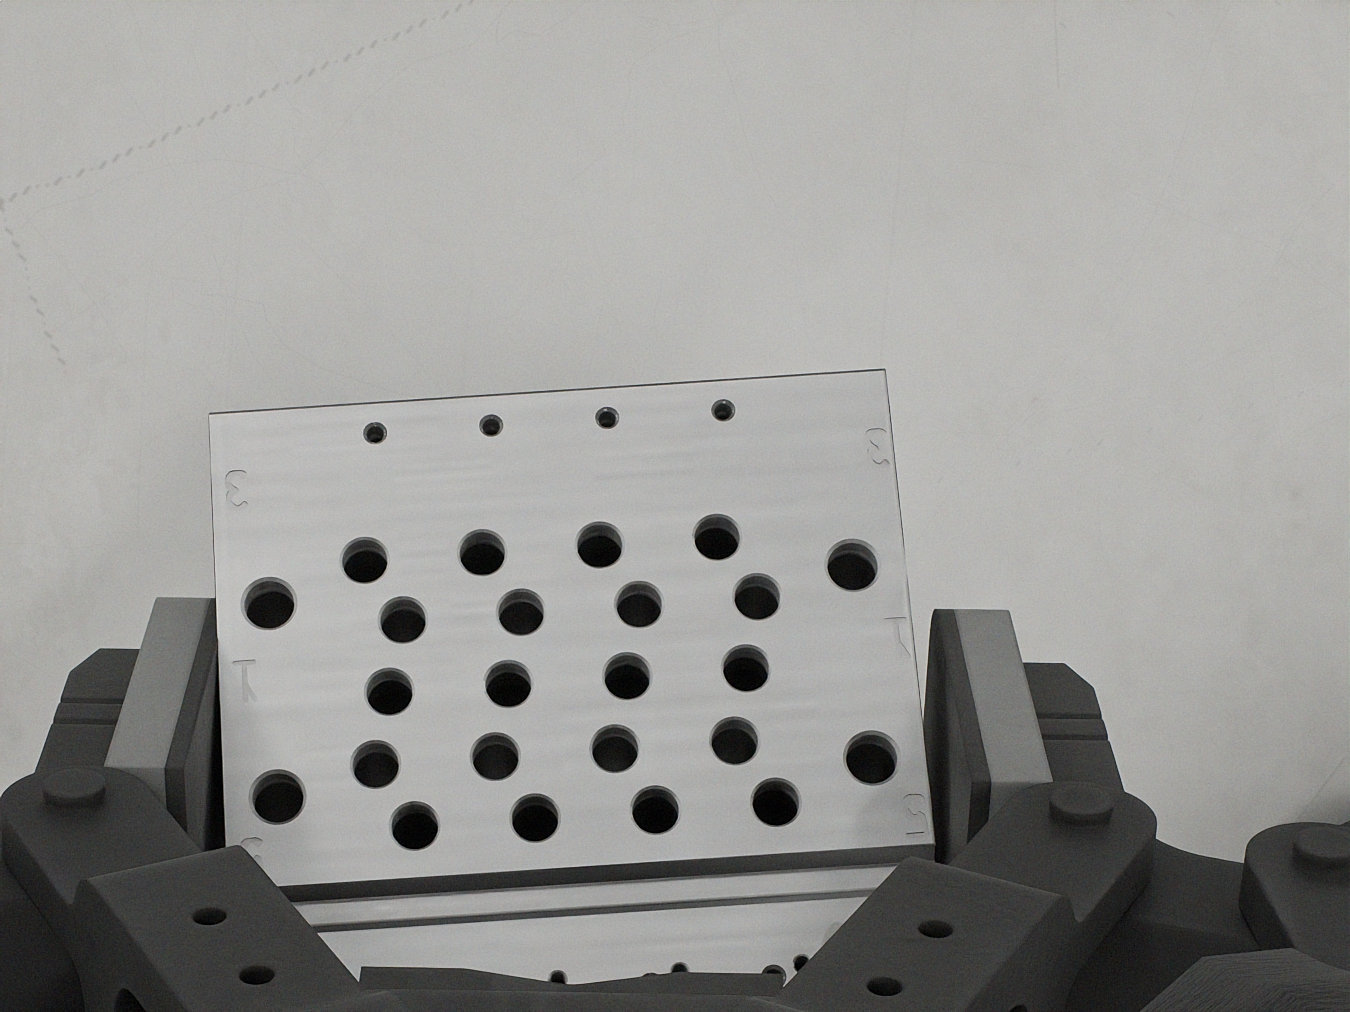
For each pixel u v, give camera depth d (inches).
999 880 9.21
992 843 9.79
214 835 11.16
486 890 10.96
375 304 15.84
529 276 15.84
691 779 10.99
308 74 15.78
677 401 11.39
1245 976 3.02
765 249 15.83
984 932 8.93
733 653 11.16
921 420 15.87
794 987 8.67
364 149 15.80
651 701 11.07
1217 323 15.85
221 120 15.80
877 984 8.72
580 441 11.35
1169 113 15.80
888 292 15.84
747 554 11.22
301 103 15.79
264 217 15.82
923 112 15.80
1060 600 15.92
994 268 15.83
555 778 10.99
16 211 15.82
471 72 15.78
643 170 15.81
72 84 15.79
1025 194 15.82
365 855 10.93
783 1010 8.39
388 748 11.08
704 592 11.18
